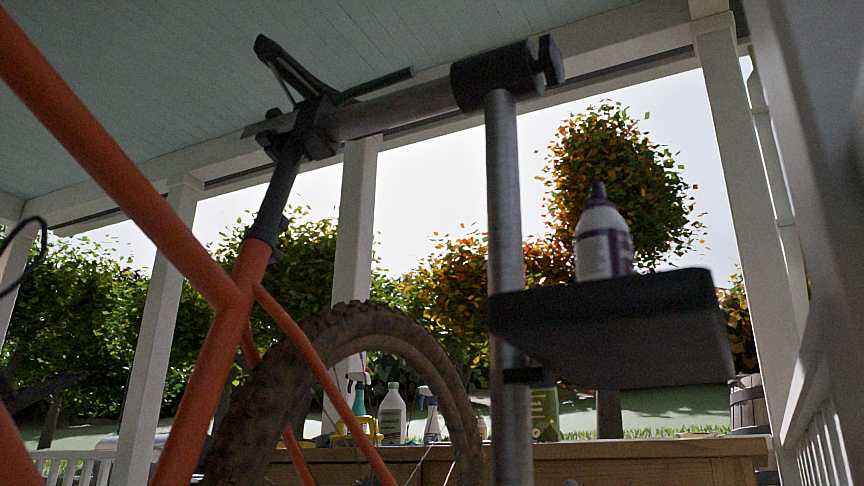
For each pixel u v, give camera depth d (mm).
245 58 2485
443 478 1341
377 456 764
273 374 696
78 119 526
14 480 424
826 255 266
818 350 498
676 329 426
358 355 2249
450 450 1326
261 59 818
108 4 2211
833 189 254
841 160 256
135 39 2384
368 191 2511
